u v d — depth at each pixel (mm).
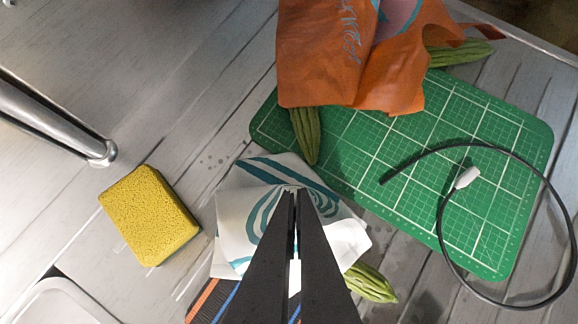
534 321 301
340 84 329
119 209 290
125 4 271
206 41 408
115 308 299
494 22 427
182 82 385
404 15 387
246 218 204
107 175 342
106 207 291
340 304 83
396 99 324
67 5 229
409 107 325
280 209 129
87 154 325
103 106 317
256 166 331
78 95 282
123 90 329
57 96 264
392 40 332
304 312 81
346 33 343
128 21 284
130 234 282
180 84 384
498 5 1560
